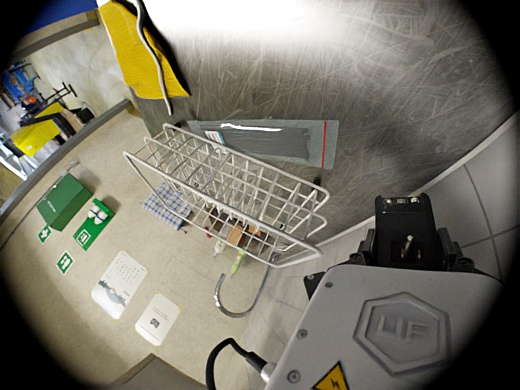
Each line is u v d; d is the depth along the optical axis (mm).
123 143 1678
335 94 162
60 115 2352
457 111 108
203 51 186
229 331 874
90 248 1025
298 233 485
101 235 1099
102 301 840
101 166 1470
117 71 1579
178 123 323
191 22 160
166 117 331
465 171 124
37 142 3282
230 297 997
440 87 105
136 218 1227
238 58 177
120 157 1562
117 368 620
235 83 205
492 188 89
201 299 969
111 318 794
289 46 146
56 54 1816
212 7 140
